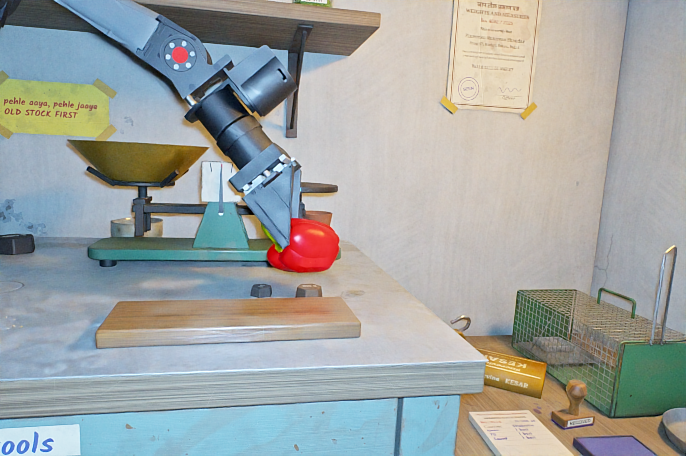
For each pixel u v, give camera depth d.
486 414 0.760
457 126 1.066
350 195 1.045
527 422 0.742
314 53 0.983
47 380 0.371
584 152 1.137
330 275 0.731
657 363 0.782
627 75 1.098
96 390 0.379
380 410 0.442
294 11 0.740
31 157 0.913
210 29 0.829
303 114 0.998
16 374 0.372
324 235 0.589
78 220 0.947
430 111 1.049
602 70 1.112
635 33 1.078
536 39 1.066
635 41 1.077
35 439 0.386
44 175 0.923
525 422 0.741
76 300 0.556
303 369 0.410
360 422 0.440
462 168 1.084
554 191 1.138
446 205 1.091
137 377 0.384
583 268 1.187
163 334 0.434
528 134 1.102
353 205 1.049
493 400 0.830
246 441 0.422
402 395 0.432
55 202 0.934
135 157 0.665
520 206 1.127
